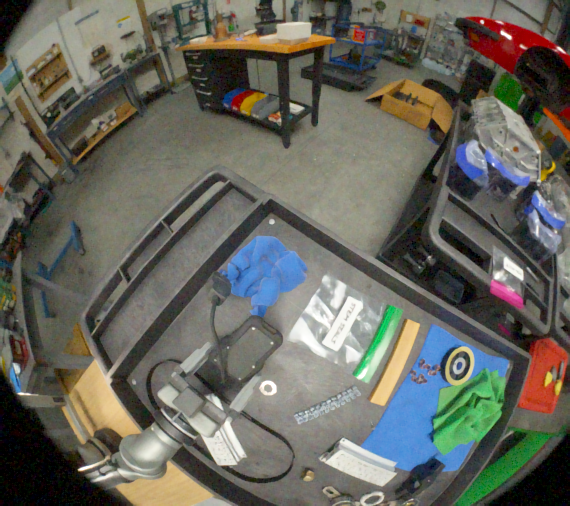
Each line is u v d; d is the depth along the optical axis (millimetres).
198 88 1897
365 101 2448
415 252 1087
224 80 1769
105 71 1526
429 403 252
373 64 3115
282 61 1106
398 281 368
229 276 381
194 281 368
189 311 369
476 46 983
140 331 274
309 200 1492
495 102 597
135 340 261
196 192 491
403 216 1226
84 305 269
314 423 251
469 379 264
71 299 517
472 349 308
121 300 312
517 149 473
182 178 1597
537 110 1663
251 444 212
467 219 481
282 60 1100
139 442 68
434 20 3662
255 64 3361
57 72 837
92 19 814
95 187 1546
